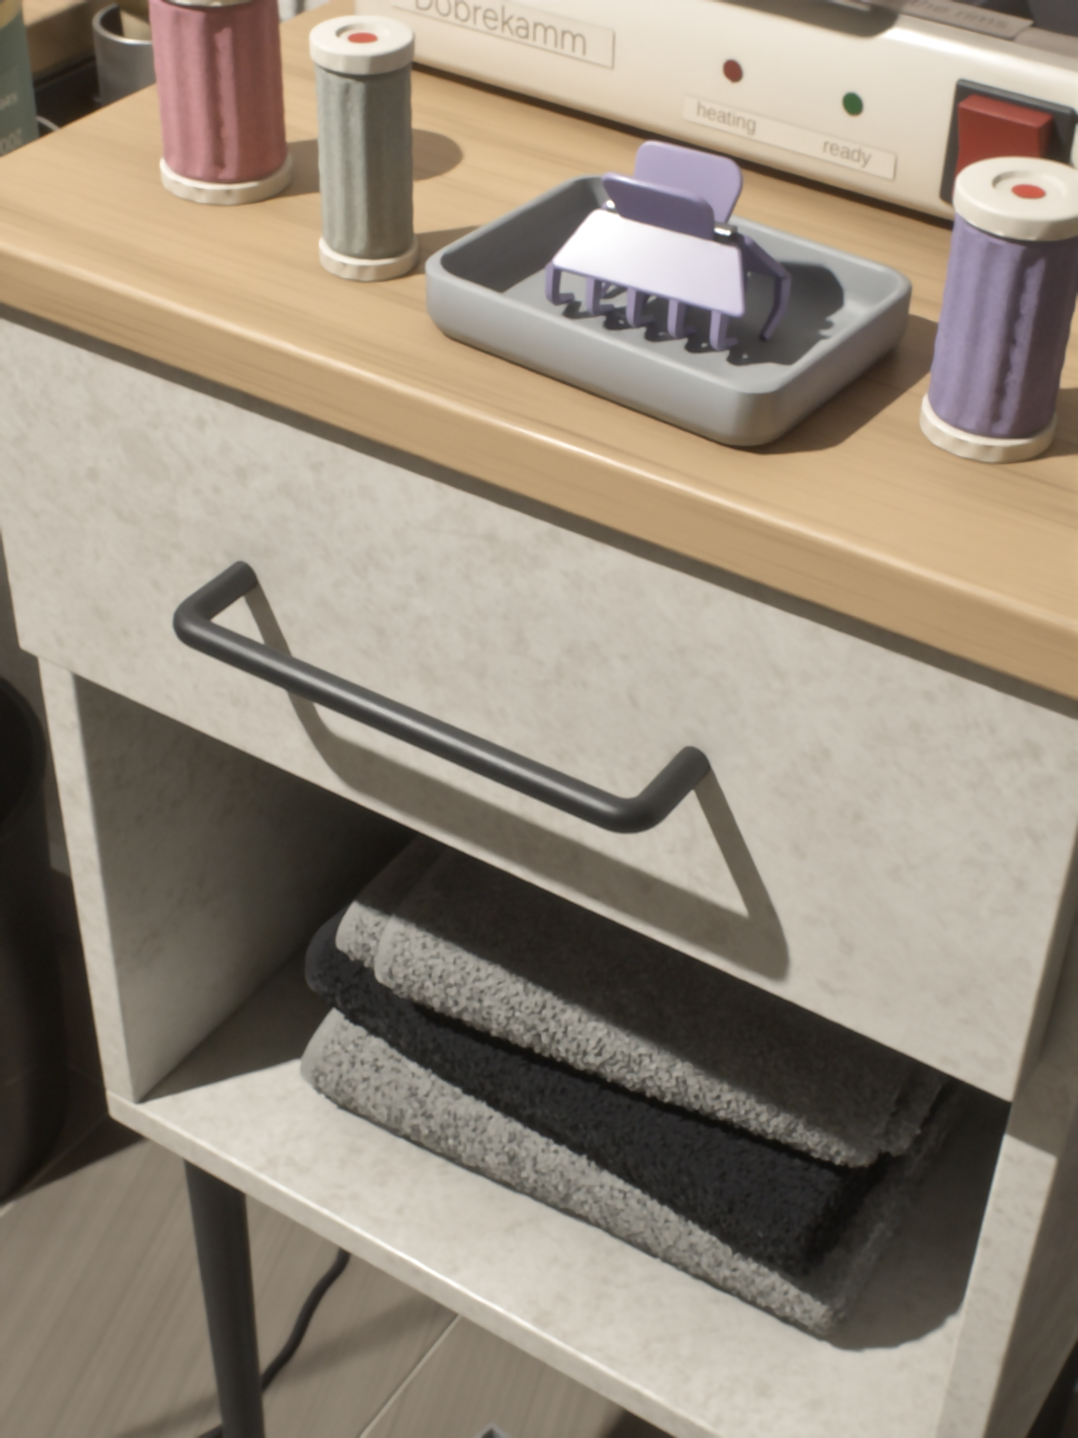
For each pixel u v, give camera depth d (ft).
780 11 2.098
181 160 2.129
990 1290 2.198
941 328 1.764
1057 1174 2.061
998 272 1.690
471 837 2.179
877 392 1.877
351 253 2.006
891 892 1.892
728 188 1.861
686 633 1.864
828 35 2.077
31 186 2.168
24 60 2.591
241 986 3.152
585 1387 4.332
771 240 1.979
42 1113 4.658
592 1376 2.719
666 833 2.014
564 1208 2.849
